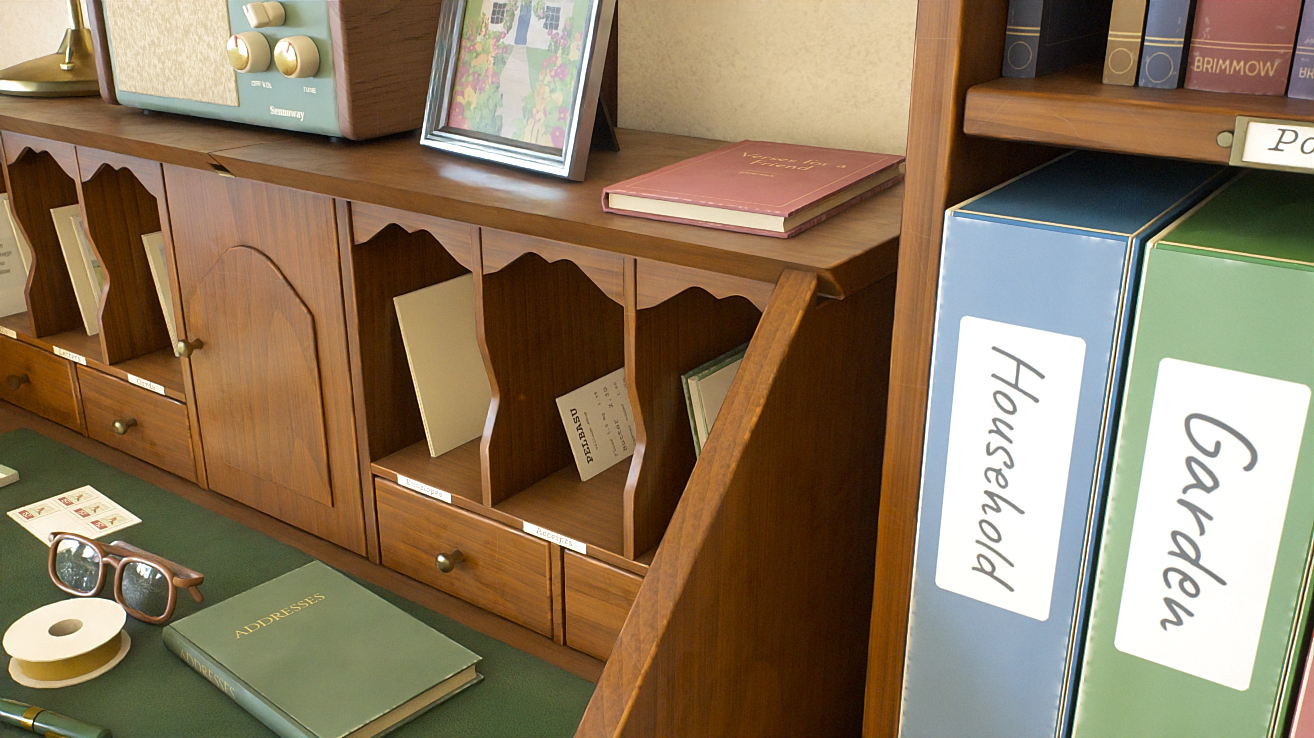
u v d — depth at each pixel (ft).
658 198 2.056
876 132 2.599
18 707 2.296
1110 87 1.577
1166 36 1.547
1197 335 1.426
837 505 2.064
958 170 1.641
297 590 2.671
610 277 2.198
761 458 1.798
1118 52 1.586
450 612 2.688
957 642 1.759
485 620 2.658
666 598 1.691
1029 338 1.559
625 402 2.831
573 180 2.371
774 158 2.360
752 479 1.789
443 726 2.313
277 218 2.714
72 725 2.246
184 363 3.122
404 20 2.701
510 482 2.603
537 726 2.313
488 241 2.356
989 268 1.564
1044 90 1.549
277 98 2.756
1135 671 1.597
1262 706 1.509
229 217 2.821
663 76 2.881
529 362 2.569
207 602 2.723
